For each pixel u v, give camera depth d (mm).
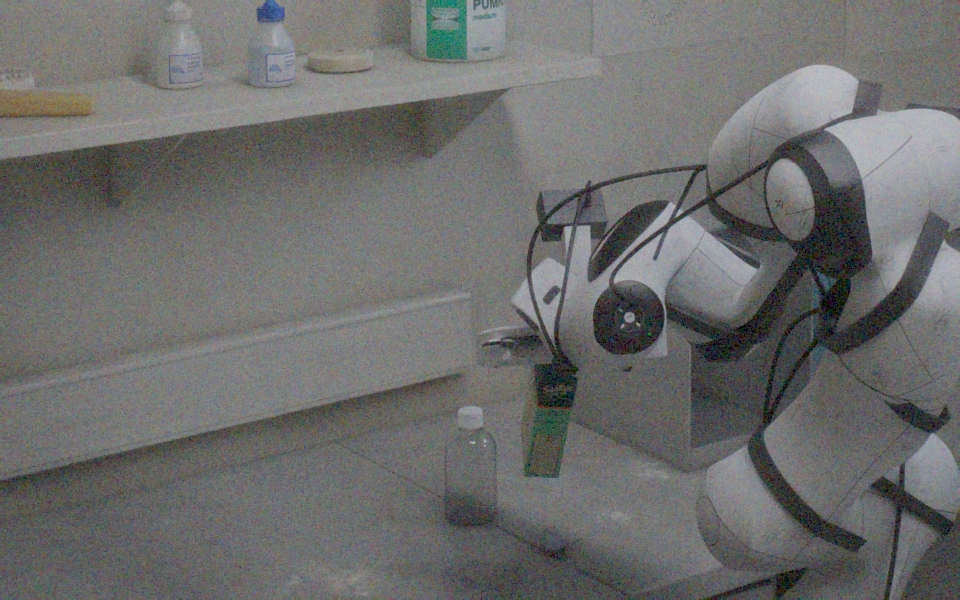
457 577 2408
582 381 2887
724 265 2116
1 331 2548
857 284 1783
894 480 1910
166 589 2378
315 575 2415
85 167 2590
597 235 2269
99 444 2595
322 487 2679
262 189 2742
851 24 3349
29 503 2596
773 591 2554
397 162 2864
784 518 1856
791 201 1744
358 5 2798
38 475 2599
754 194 1909
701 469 2737
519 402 2994
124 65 2605
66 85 2542
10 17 2510
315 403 2777
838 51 3341
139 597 2358
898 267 1756
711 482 1892
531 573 2419
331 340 2781
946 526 1940
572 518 2578
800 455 1852
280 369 2739
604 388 2850
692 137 3177
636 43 3089
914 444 1828
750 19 3218
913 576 2674
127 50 2605
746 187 1910
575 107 3037
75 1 2557
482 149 2946
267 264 2760
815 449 1843
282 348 2737
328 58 2611
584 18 3028
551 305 2183
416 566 2439
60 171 2570
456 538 2518
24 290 2560
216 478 2710
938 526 1933
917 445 1833
